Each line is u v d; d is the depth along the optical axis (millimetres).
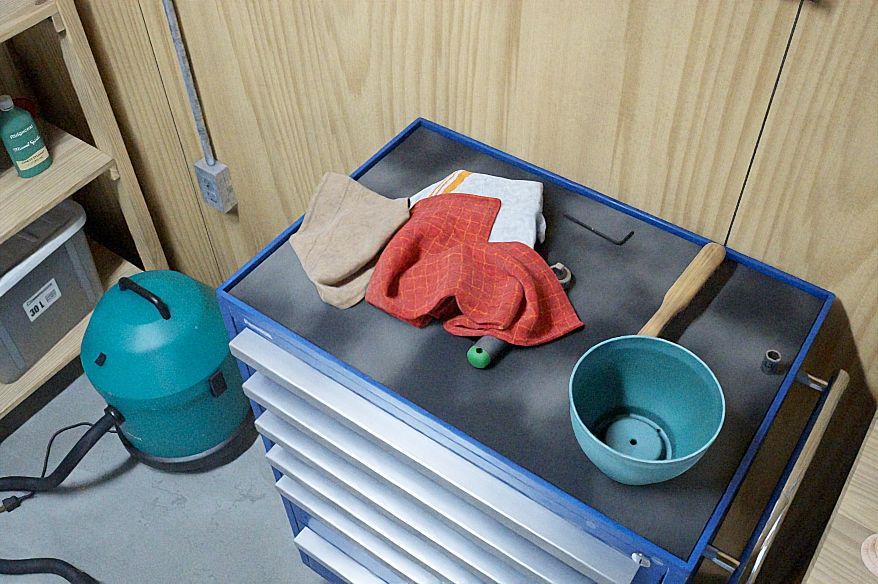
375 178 1282
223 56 1607
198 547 1908
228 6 1500
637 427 963
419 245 1137
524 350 1059
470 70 1253
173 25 1599
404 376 1036
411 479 1082
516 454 960
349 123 1507
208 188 1889
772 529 962
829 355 1187
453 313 1094
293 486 1390
